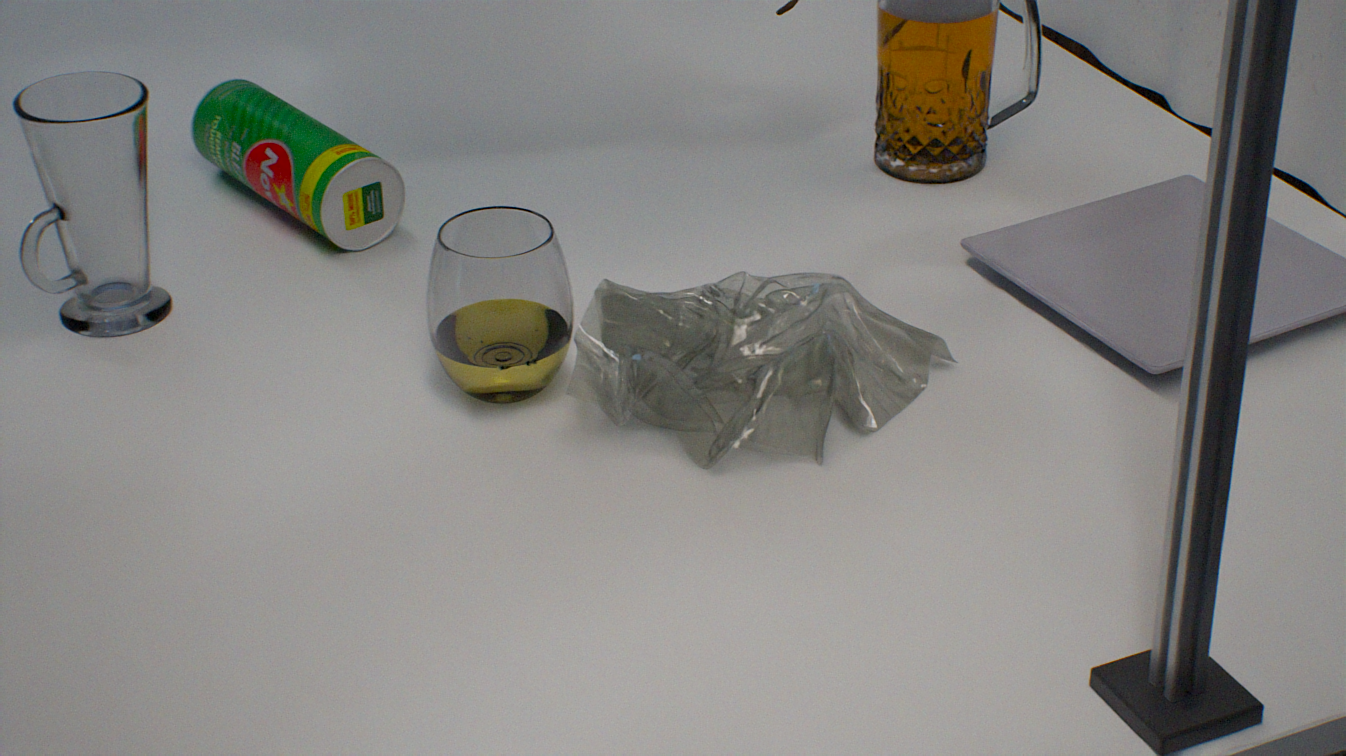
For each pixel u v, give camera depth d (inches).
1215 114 37.05
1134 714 42.18
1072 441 51.25
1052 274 57.77
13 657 44.72
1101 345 55.08
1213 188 37.54
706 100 68.42
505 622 45.46
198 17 74.56
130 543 48.07
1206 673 42.48
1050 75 69.79
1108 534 48.01
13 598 46.43
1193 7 65.25
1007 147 65.21
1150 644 44.69
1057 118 66.95
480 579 46.76
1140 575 46.71
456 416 52.43
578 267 58.93
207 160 63.84
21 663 44.55
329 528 48.46
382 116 67.53
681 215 61.56
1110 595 46.11
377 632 45.22
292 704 43.29
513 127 66.78
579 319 56.47
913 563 47.12
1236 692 42.64
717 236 60.43
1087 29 71.43
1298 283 57.20
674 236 60.45
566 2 75.66
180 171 64.22
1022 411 52.41
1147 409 52.45
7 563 47.51
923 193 62.61
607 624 45.36
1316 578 46.61
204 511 49.09
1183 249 58.91
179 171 64.22
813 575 46.77
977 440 51.32
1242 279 38.18
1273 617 45.46
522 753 41.94
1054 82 69.31
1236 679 43.73
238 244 60.23
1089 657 44.33
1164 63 67.86
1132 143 65.33
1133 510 48.80
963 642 44.76
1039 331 55.72
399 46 72.34
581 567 47.09
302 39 72.88
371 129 66.71
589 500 49.29
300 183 59.20
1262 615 45.51
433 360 54.73
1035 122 66.72
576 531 48.25
